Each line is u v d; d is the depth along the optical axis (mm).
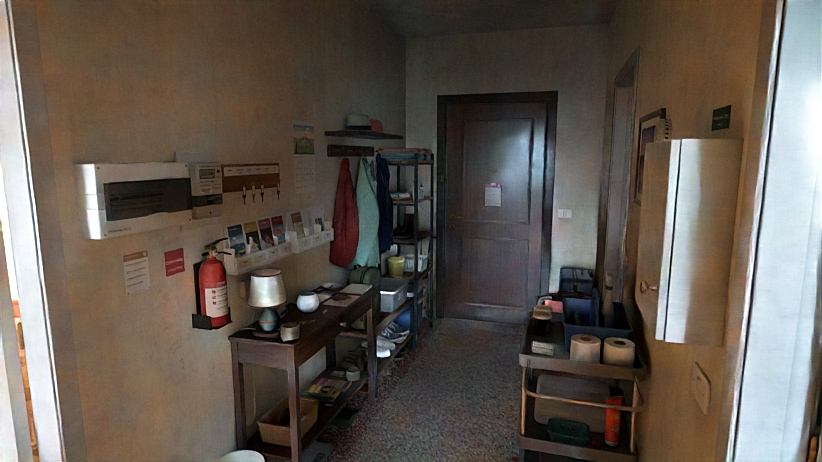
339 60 3236
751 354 884
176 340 1946
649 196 1197
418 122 4628
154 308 1832
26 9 1341
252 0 2316
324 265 3162
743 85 964
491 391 3347
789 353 866
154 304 1831
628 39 2788
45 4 1400
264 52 2427
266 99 2461
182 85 1916
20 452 1512
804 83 801
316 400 2593
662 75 1769
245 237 2328
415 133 4653
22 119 1350
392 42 4207
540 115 4288
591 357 1779
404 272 4283
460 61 4426
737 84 998
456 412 3073
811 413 881
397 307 3772
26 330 1485
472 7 3590
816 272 846
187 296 1994
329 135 3073
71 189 1499
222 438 2249
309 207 2914
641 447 1834
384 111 4095
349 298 2792
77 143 1511
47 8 1405
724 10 1103
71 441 1525
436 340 4267
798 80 803
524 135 4354
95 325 1599
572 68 4153
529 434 1952
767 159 836
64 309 1484
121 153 1664
